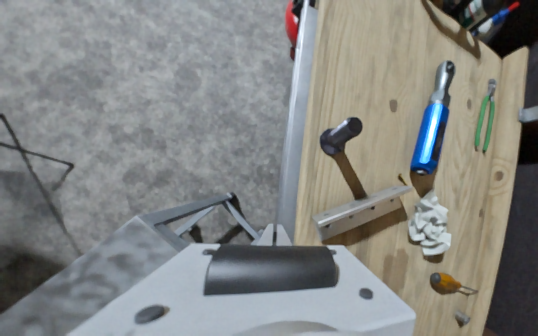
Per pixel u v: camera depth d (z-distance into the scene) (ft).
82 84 2.343
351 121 0.535
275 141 3.530
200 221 3.165
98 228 2.589
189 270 0.208
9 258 2.206
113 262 0.964
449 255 1.178
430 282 1.132
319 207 0.787
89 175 2.487
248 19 3.083
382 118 0.861
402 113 0.904
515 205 1.339
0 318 0.788
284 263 0.211
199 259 0.240
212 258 0.186
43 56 2.148
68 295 0.892
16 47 2.037
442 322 1.248
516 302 1.262
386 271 0.965
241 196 3.399
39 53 2.129
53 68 2.202
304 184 0.752
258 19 3.145
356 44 0.771
